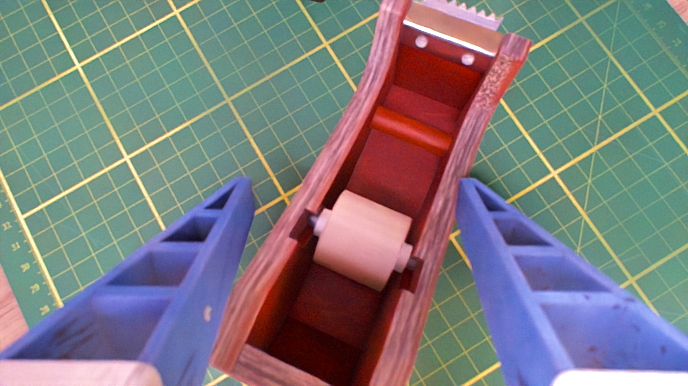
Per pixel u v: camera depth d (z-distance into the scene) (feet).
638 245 0.563
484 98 0.472
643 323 0.239
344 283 0.548
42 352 0.232
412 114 0.584
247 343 0.352
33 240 0.598
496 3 0.631
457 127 0.533
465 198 0.378
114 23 0.652
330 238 0.413
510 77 0.442
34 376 0.206
